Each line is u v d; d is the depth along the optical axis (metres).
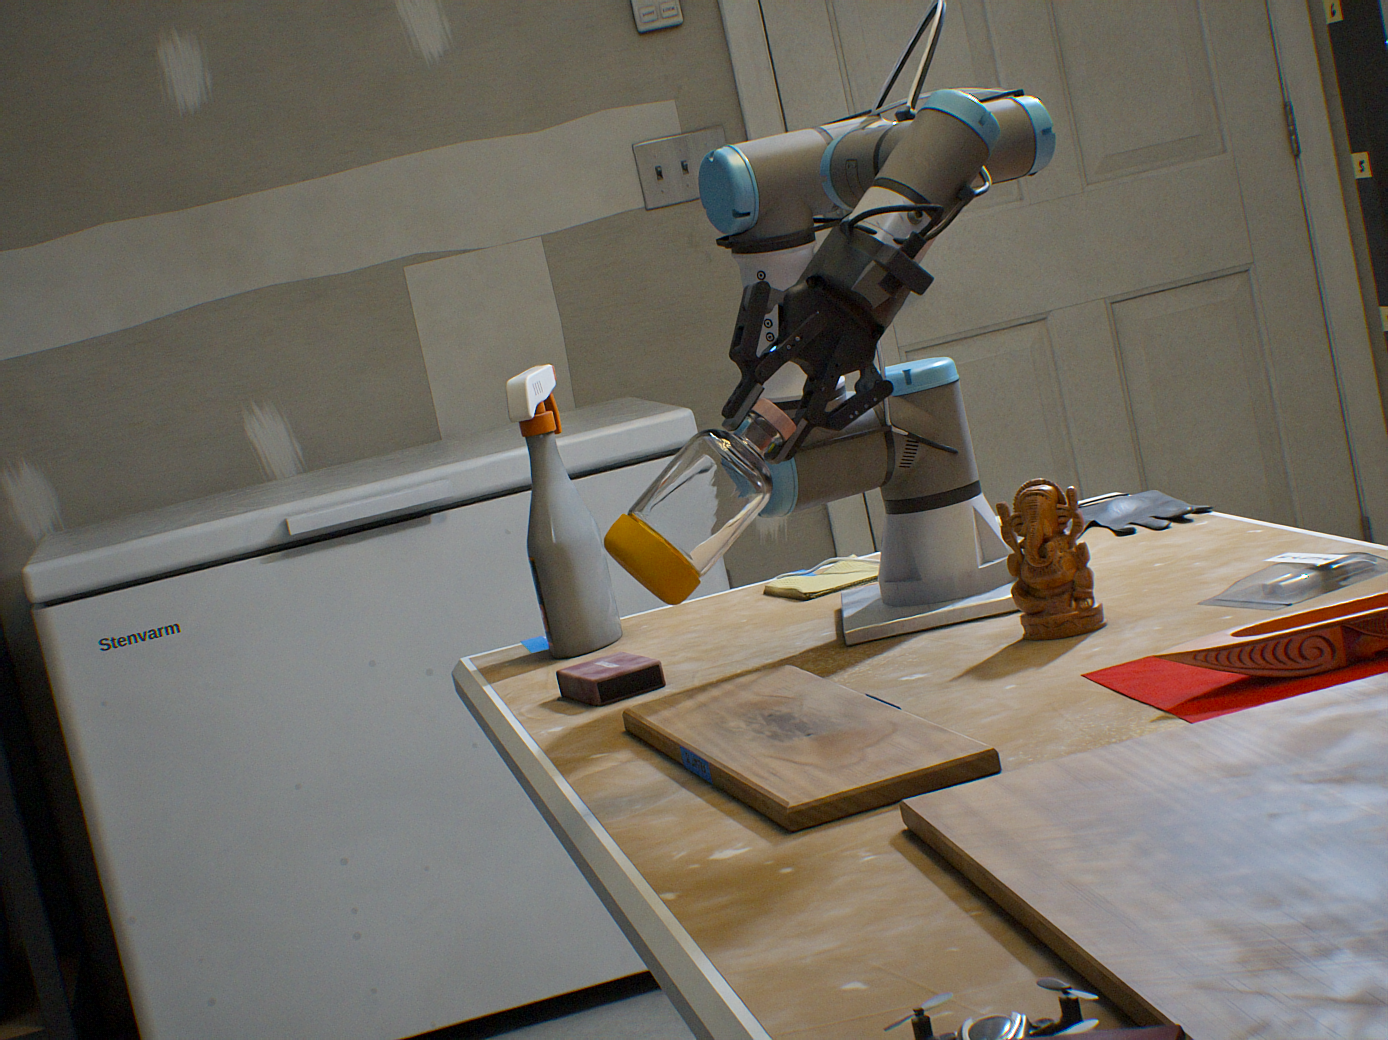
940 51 4.369
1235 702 1.687
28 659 4.143
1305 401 4.553
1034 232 4.427
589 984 3.739
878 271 1.797
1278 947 1.150
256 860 3.626
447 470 3.634
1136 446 4.499
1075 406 4.468
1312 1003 1.073
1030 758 1.666
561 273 4.267
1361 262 4.553
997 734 1.752
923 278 1.764
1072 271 4.446
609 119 4.262
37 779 4.118
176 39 4.111
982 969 1.269
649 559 1.762
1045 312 4.443
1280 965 1.127
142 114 4.110
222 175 4.143
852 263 1.817
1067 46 4.420
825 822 1.618
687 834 1.669
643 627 2.527
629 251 4.287
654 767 1.889
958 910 1.374
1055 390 4.467
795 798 1.623
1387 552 2.075
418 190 4.208
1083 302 4.455
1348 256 4.530
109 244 4.116
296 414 4.198
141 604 3.565
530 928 3.714
